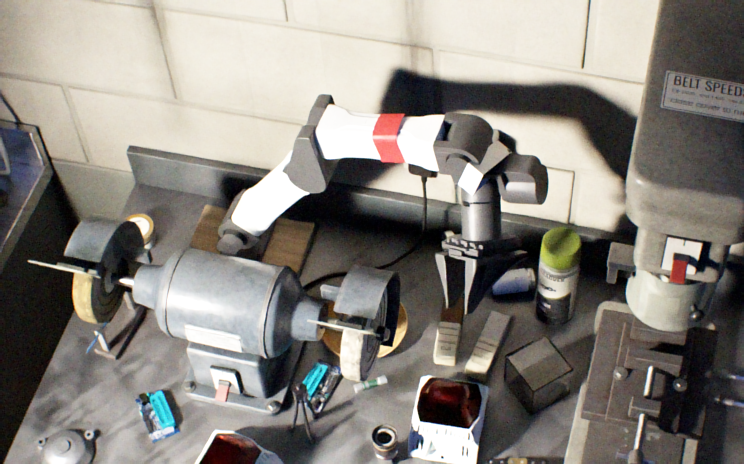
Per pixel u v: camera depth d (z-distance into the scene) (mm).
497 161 1732
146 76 2100
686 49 1459
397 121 1758
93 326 2138
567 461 1906
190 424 2013
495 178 1738
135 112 2186
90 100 2193
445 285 1818
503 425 1982
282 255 2184
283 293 1860
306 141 1782
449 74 1900
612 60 1784
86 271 1863
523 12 1756
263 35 1943
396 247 2204
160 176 2284
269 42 1952
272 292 1852
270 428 2002
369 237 2220
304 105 2051
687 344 1786
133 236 1987
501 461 1922
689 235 1391
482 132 1728
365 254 2199
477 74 1884
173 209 2283
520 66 1845
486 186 1769
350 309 1801
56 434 1988
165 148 2247
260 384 1975
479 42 1828
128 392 2055
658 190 1342
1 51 2149
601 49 1773
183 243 2235
